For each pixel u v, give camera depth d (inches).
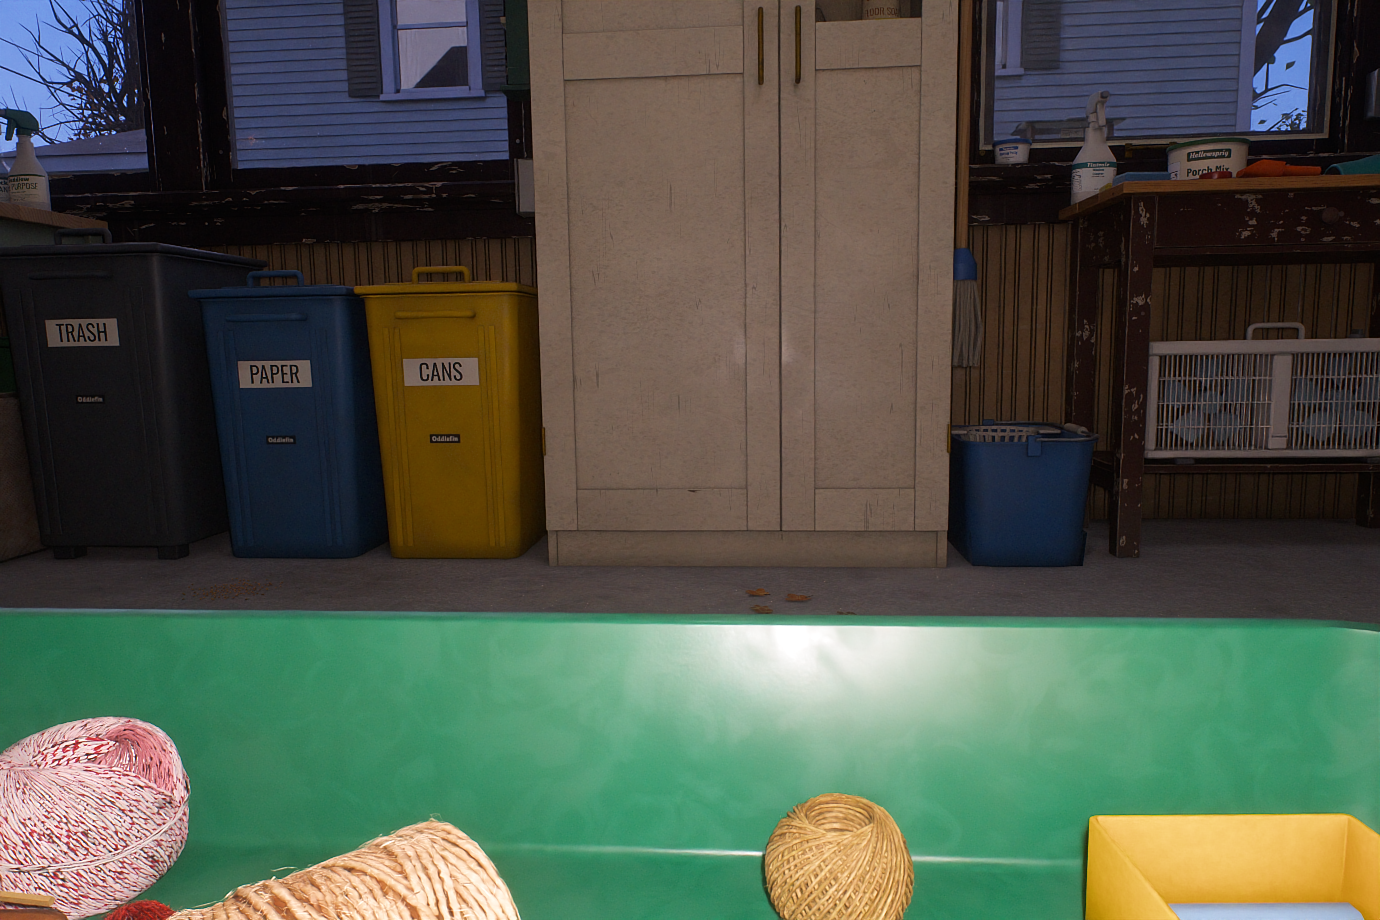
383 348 81.92
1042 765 17.96
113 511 85.14
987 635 17.73
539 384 89.98
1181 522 95.80
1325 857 15.48
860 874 15.27
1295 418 80.35
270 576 79.29
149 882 17.49
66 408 83.95
